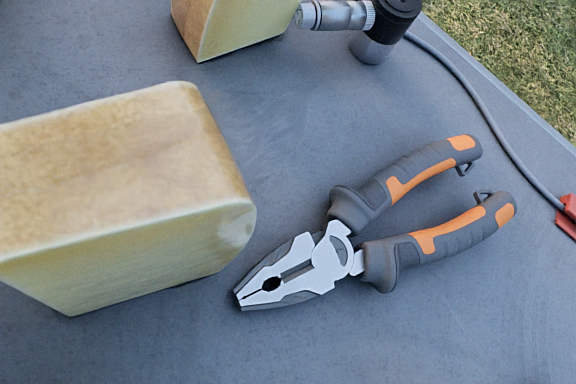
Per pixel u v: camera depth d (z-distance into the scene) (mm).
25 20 203
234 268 196
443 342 227
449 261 252
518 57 1586
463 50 352
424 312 230
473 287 251
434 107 306
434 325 229
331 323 205
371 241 212
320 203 231
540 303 269
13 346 151
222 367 177
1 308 154
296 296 192
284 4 233
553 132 358
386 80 296
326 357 197
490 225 242
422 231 225
